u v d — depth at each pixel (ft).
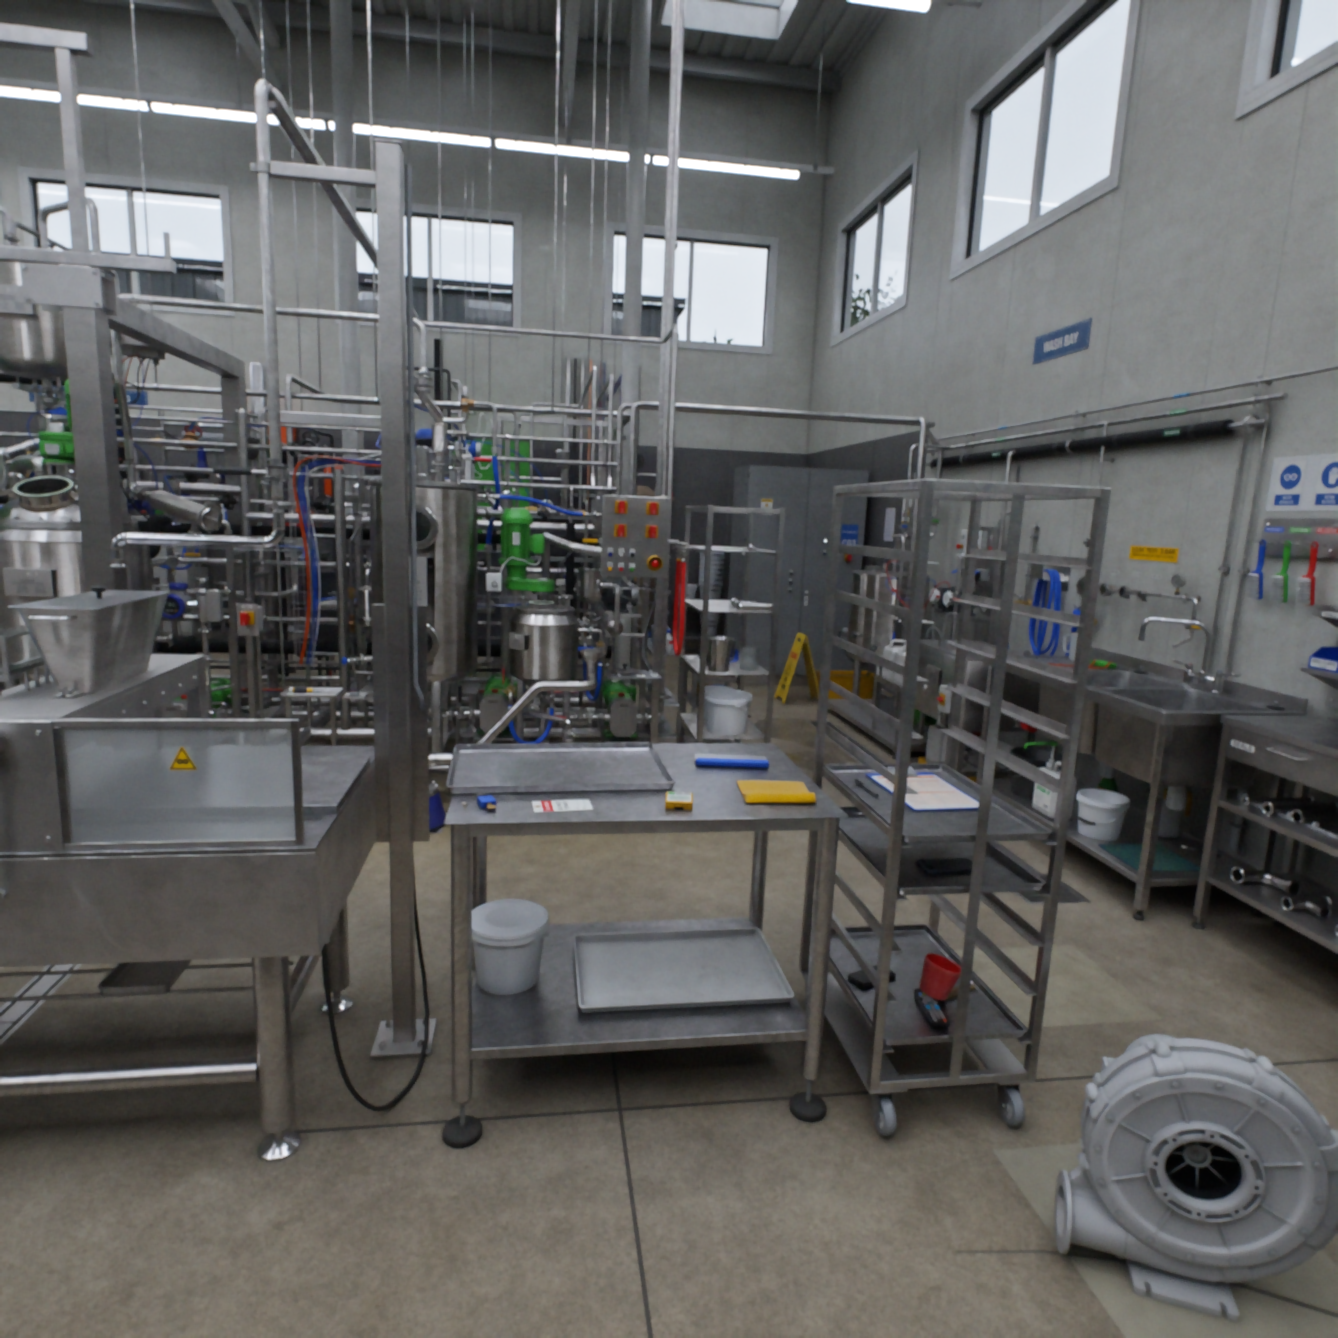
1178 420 13.960
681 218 31.041
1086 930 11.253
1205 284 13.427
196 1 26.695
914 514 20.081
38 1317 5.410
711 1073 8.050
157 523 15.276
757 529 26.228
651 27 27.839
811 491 26.268
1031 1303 5.786
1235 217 12.861
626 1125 7.320
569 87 26.159
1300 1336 5.622
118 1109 7.269
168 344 14.438
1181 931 11.332
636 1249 6.087
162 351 15.167
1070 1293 5.873
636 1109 7.519
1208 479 13.319
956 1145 7.239
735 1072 8.079
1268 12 12.342
